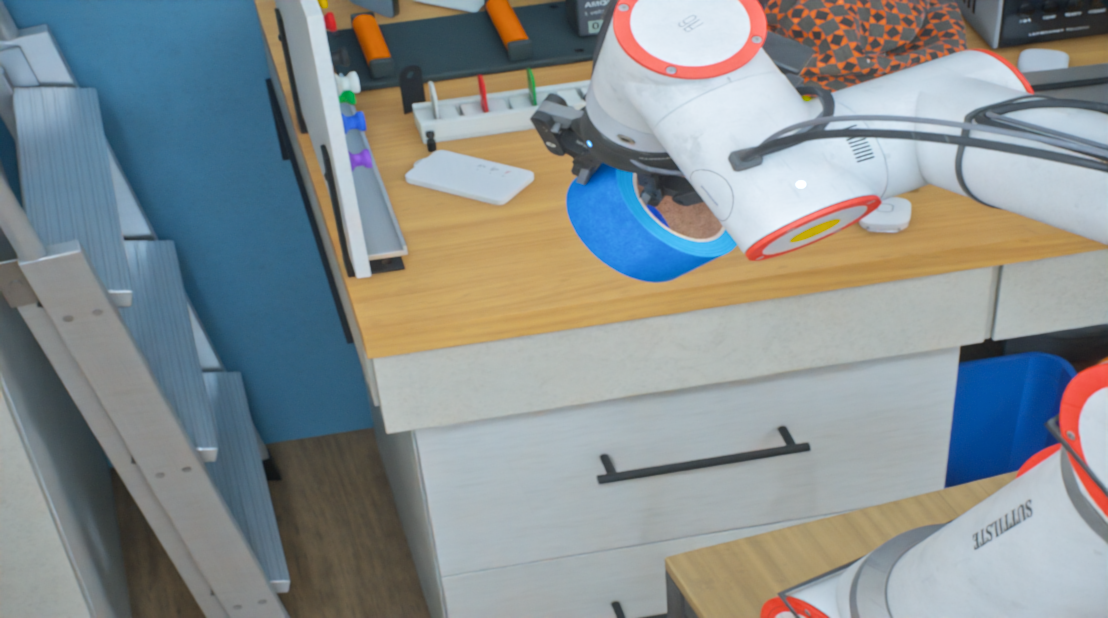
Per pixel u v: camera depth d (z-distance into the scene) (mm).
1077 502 907
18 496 1887
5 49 2063
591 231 1454
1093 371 843
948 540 1074
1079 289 1826
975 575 1039
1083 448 876
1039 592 1002
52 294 1781
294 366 2579
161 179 2322
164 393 1916
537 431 1923
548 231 1794
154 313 2165
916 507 1524
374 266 1758
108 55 2187
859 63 1867
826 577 1227
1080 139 1063
